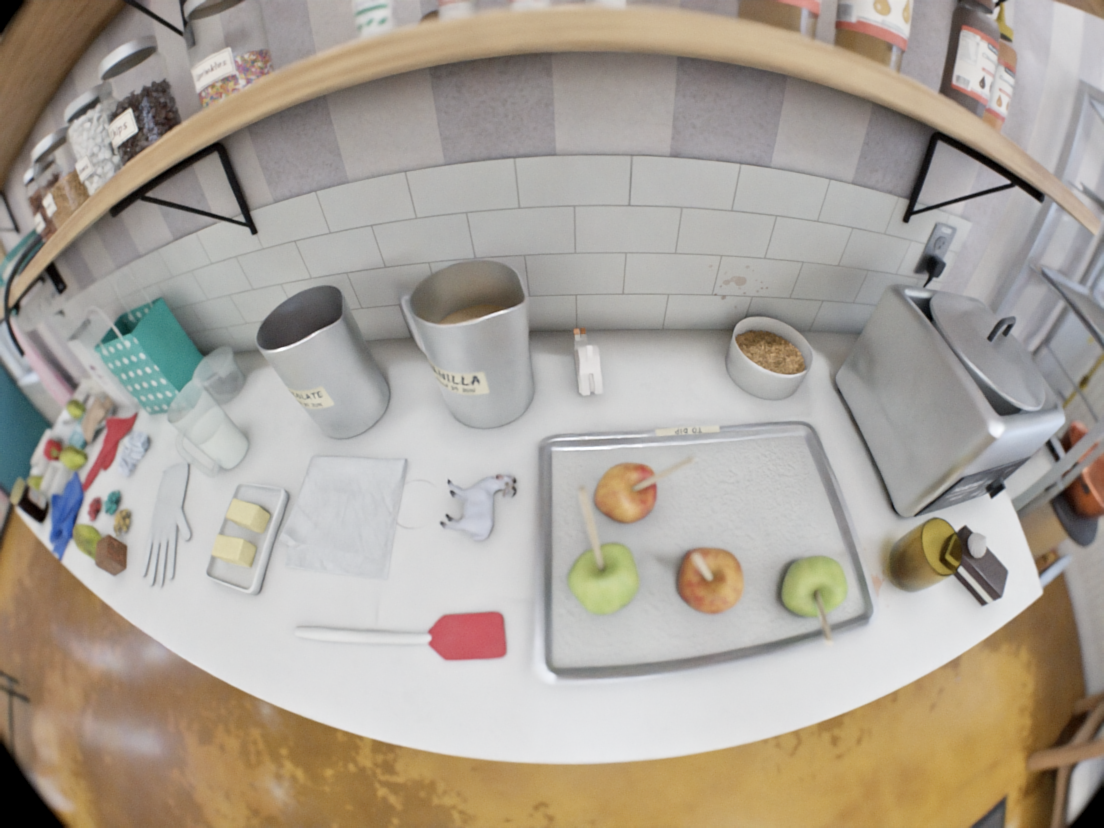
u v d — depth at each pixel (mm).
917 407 359
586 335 589
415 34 147
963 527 328
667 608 357
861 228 479
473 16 143
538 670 309
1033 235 356
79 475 425
